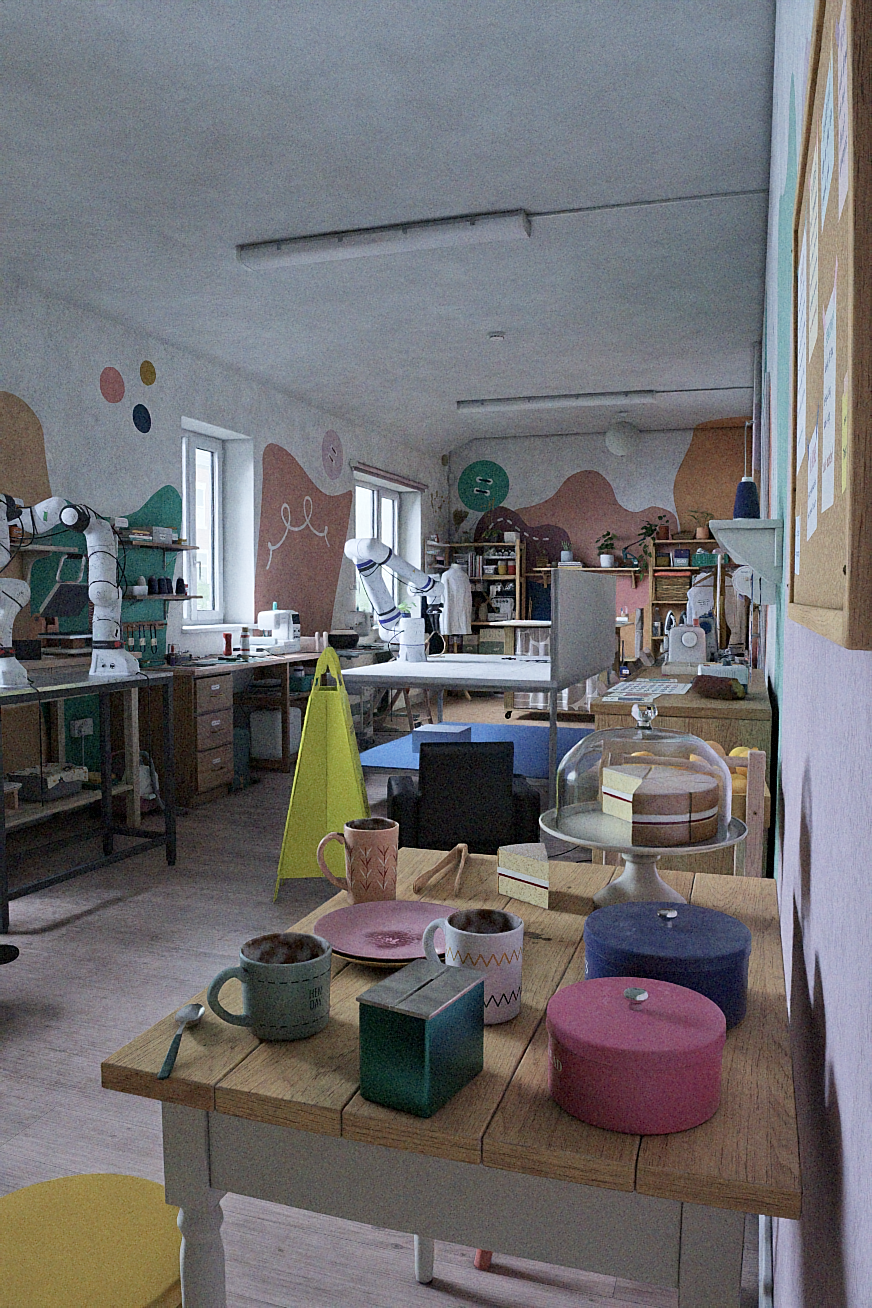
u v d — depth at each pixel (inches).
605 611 244.02
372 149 151.05
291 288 221.97
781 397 97.30
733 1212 28.02
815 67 36.71
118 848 170.72
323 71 127.38
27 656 160.92
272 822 191.63
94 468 202.89
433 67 126.44
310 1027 35.32
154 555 224.79
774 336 127.63
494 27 116.86
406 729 325.90
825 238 34.22
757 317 242.13
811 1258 32.51
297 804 140.84
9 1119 80.71
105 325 204.56
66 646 175.50
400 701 386.27
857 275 22.30
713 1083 29.69
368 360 291.08
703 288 219.80
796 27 62.97
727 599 305.48
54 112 137.10
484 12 113.65
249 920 133.41
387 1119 29.88
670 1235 28.88
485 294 226.50
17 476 181.06
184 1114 34.08
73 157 152.16
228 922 132.48
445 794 148.59
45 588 189.53
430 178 162.03
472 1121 29.74
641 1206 29.12
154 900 141.68
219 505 269.25
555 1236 30.08
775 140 121.04
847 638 22.93
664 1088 28.71
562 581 192.00
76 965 115.98
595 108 137.21
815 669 43.59
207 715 205.91
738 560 133.68
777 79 109.33
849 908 27.10
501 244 193.42
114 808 192.51
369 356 286.79
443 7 112.66
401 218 179.90
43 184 159.01
